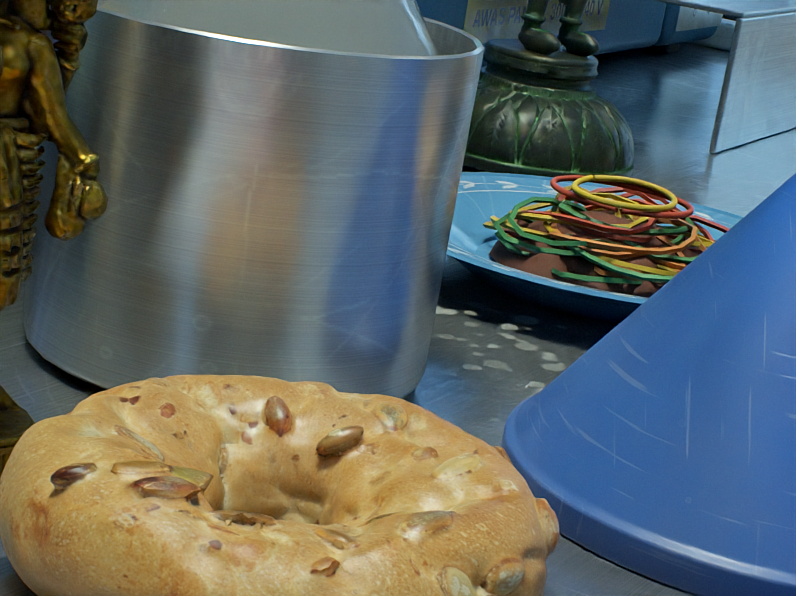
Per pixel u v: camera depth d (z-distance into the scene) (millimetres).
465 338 462
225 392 317
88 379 381
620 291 501
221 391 317
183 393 314
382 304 382
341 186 365
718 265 359
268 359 373
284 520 280
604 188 549
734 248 359
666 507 336
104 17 362
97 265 374
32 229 329
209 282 366
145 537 263
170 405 308
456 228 542
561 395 372
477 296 502
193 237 364
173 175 361
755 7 787
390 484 296
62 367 386
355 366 382
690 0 772
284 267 367
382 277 379
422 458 302
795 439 335
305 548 266
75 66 324
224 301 368
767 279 349
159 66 357
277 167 360
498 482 293
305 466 308
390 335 387
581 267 504
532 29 673
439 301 492
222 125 357
